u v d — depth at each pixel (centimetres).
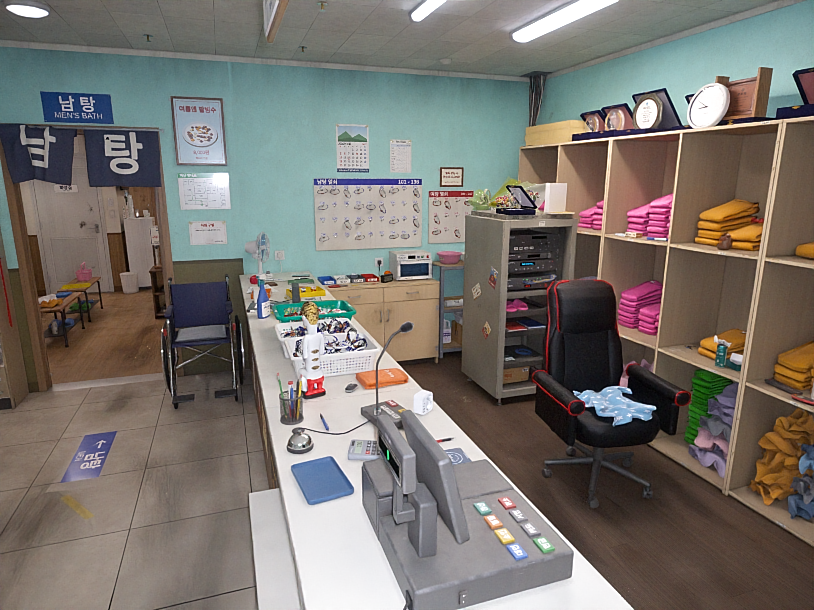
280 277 455.8
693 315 337.5
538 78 509.9
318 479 148.9
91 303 688.3
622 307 382.1
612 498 291.2
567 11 301.6
